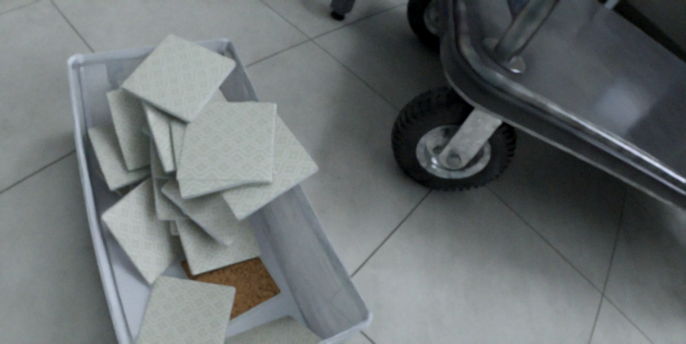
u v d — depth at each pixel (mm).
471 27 505
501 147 614
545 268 709
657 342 696
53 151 519
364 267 589
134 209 447
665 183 498
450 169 682
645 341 687
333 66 840
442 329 569
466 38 480
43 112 547
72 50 635
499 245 703
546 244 747
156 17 755
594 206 879
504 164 641
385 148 747
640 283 782
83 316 417
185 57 471
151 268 456
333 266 414
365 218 641
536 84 477
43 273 424
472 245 682
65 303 416
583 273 736
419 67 949
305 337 437
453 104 574
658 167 492
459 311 596
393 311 562
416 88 893
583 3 841
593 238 810
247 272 509
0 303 383
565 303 675
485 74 454
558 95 483
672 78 803
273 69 773
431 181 697
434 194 721
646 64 765
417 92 885
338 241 600
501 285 652
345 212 635
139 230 449
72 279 435
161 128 438
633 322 706
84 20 686
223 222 465
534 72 495
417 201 698
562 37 625
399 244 633
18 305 391
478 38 492
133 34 706
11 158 487
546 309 653
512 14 462
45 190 483
